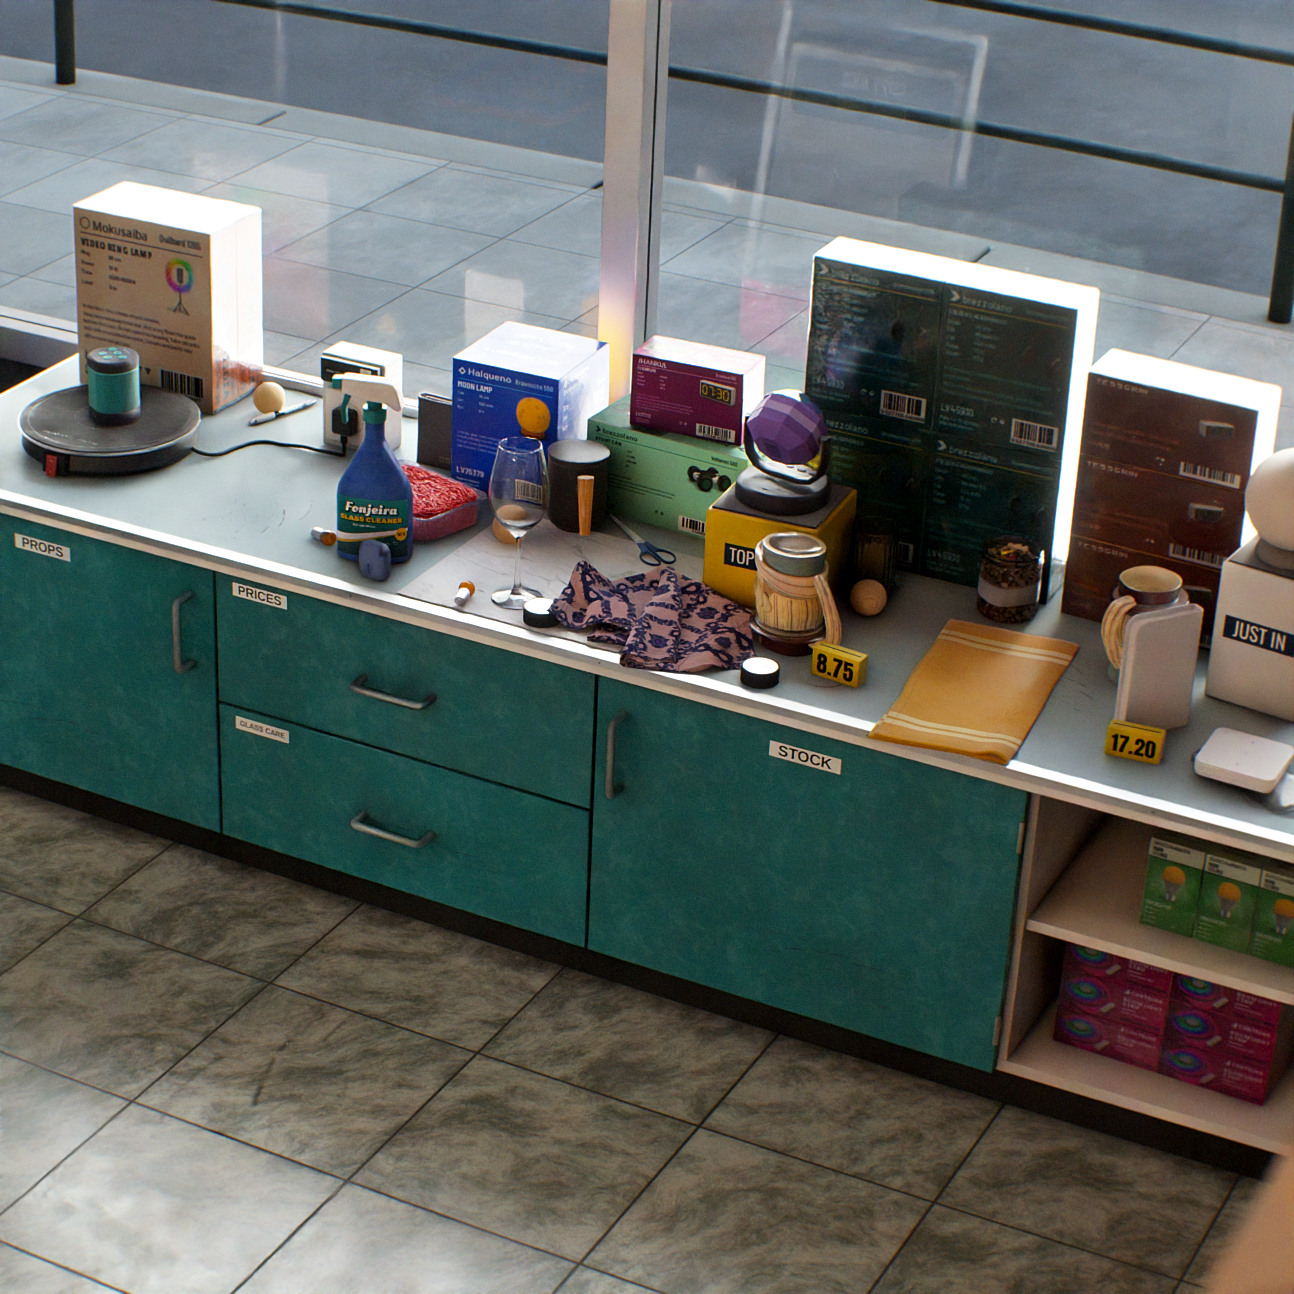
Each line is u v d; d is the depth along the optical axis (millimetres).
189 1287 3576
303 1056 4023
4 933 4267
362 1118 3902
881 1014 3934
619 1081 3996
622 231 4345
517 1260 3648
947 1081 4003
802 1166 3838
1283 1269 170
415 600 4035
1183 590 3865
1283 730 3781
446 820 4156
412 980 4199
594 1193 3774
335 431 4439
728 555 4018
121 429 4412
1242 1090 3815
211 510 4275
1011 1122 3935
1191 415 3849
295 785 4264
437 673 4057
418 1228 3698
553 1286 3605
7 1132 3841
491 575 4105
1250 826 3558
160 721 4340
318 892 4399
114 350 4418
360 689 4083
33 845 4489
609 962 4199
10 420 4551
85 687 4385
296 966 4220
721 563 4028
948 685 3853
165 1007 4115
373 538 4111
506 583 4084
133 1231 3669
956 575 4130
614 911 4079
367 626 4082
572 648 3922
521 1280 3613
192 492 4329
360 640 4098
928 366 4017
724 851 3948
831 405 4110
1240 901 3709
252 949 4255
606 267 4383
